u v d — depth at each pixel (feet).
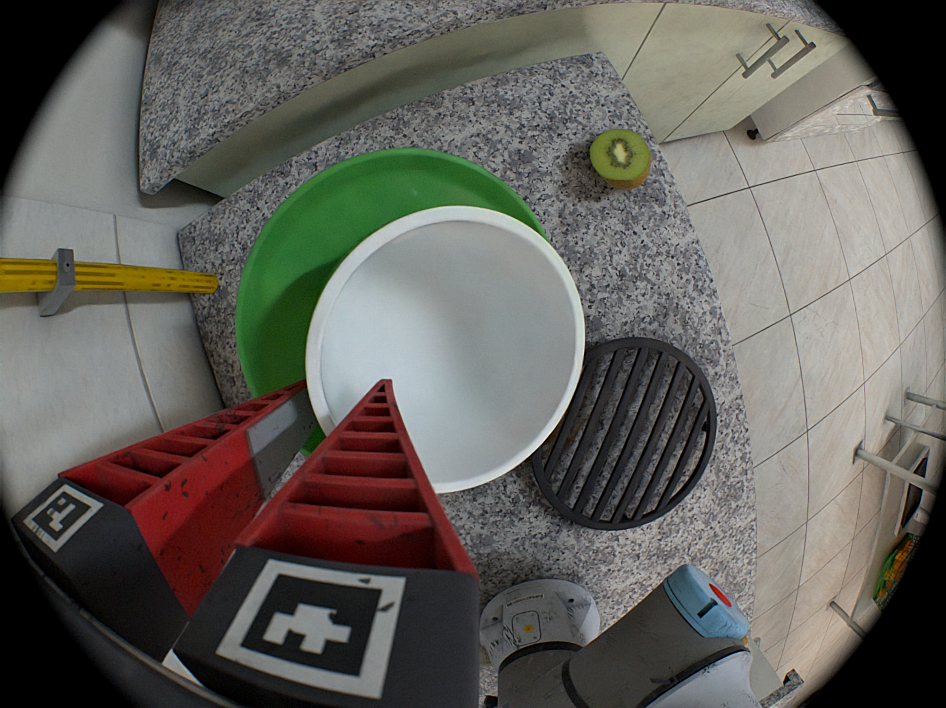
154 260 1.070
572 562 1.226
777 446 3.734
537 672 0.852
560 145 1.120
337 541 0.191
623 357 1.164
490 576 1.244
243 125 0.964
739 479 1.175
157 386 0.957
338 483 0.224
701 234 3.607
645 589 1.225
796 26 0.954
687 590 0.675
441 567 0.179
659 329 1.151
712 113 2.522
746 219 3.554
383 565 0.194
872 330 3.508
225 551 0.246
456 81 1.406
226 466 0.270
